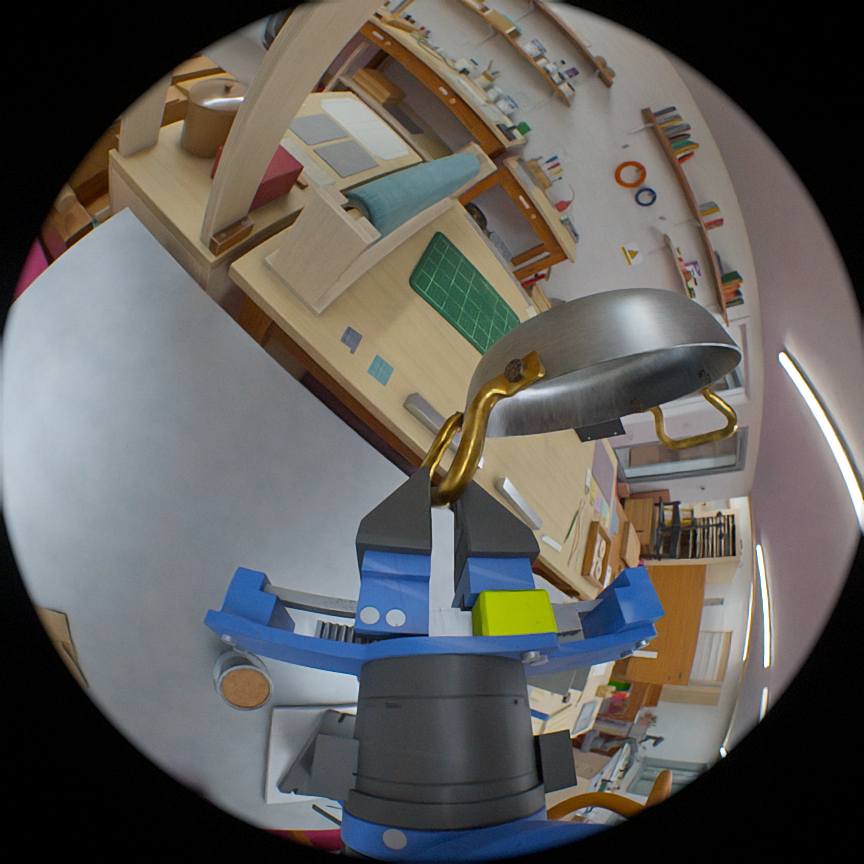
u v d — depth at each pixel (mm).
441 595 470
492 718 53
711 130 842
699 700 3278
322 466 376
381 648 72
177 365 265
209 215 265
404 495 128
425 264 615
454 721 52
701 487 3482
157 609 202
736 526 4329
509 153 1708
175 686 181
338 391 568
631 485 4199
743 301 1522
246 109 148
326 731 266
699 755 2283
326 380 554
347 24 101
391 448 1148
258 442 324
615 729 1614
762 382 1985
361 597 87
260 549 302
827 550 874
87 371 186
